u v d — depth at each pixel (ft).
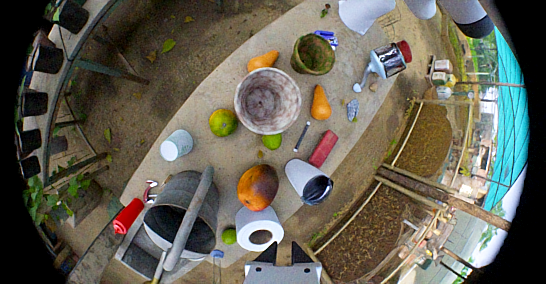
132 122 2.983
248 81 1.201
